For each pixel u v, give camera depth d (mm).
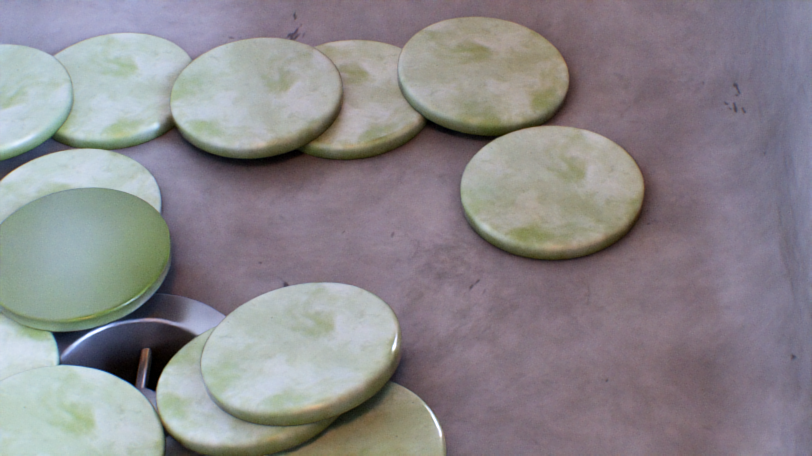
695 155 564
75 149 575
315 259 541
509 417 493
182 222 556
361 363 485
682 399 494
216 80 587
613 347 509
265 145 564
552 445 485
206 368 493
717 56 589
